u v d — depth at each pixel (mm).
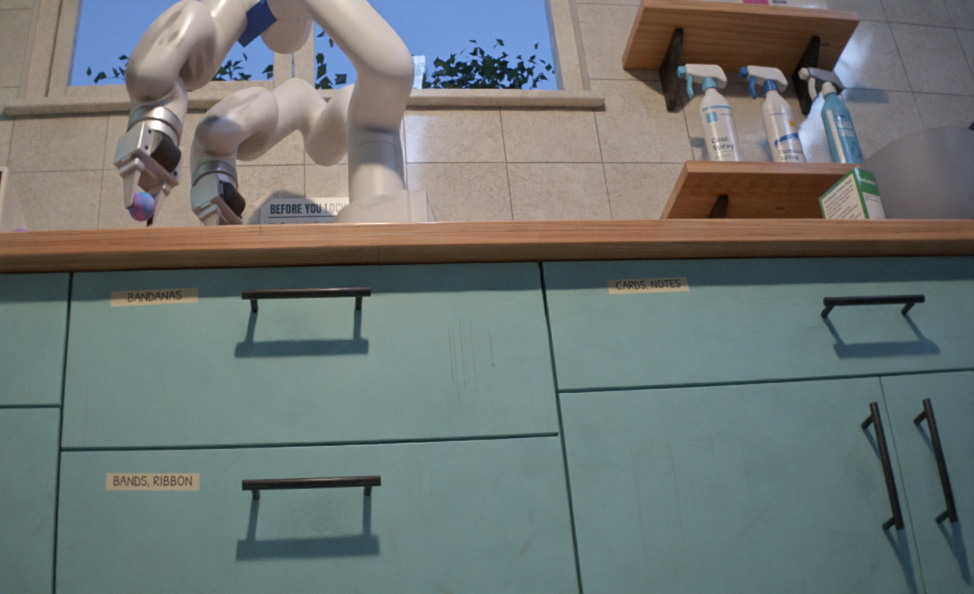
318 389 1296
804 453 1344
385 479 1258
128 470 1218
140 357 1281
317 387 1297
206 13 1496
